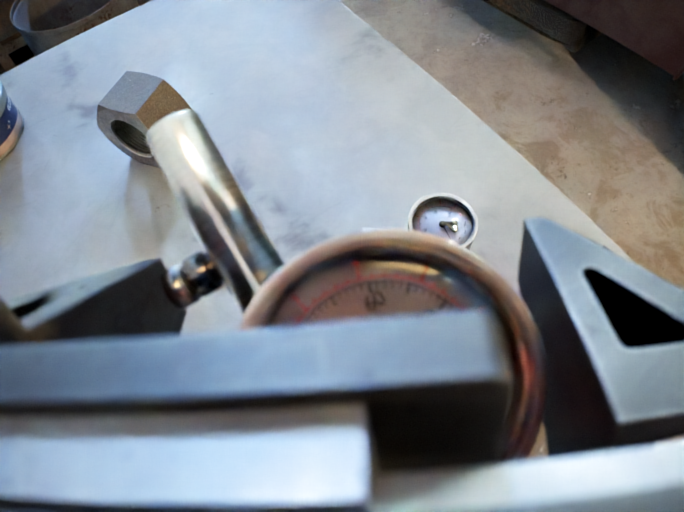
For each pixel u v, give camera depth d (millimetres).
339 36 553
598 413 63
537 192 431
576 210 419
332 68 526
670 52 1204
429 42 1807
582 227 411
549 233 88
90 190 463
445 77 1708
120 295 83
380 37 548
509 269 396
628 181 1447
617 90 1641
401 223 423
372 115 488
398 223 423
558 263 81
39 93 543
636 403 58
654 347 64
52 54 579
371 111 490
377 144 468
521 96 1644
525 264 95
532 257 89
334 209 434
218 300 397
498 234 412
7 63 1774
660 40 1206
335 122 486
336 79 517
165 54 558
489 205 427
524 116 1598
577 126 1566
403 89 504
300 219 431
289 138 479
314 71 525
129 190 460
